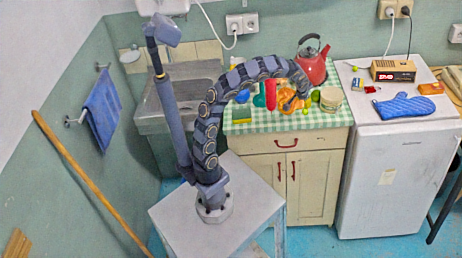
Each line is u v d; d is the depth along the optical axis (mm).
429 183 1551
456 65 1752
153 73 1829
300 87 1156
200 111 1024
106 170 1580
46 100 1153
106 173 1578
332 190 1724
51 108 1181
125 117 1840
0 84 923
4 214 906
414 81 1531
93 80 1508
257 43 1716
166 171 2391
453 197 1534
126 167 1812
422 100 1409
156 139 2183
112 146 1659
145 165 2102
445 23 1609
